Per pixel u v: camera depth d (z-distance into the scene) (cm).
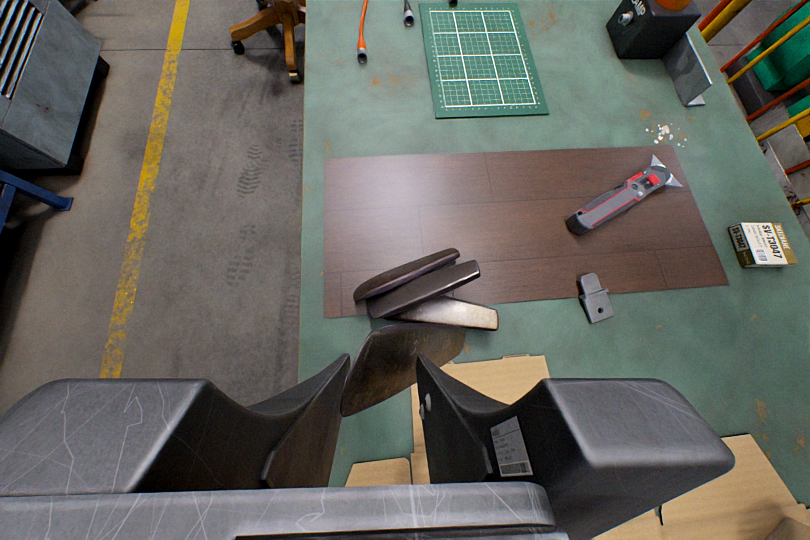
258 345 110.9
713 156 41.7
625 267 35.6
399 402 29.9
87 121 135.2
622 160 40.4
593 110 42.9
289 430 6.2
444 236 35.4
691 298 35.1
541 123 41.7
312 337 31.3
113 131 134.4
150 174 129.1
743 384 32.5
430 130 40.2
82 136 132.7
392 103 41.1
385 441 28.8
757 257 35.4
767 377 32.9
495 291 33.8
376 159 38.1
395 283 30.0
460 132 40.4
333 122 39.6
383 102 41.1
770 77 154.6
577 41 47.0
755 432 31.1
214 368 107.7
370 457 28.3
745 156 42.1
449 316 29.9
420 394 13.1
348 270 33.5
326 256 33.8
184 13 158.3
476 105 41.6
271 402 7.4
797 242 38.3
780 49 146.5
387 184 37.1
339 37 44.2
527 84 43.3
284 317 114.5
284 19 140.4
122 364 106.3
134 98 140.4
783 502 29.0
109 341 108.3
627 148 41.0
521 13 48.2
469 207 36.8
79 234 119.4
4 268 113.7
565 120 42.1
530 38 46.6
